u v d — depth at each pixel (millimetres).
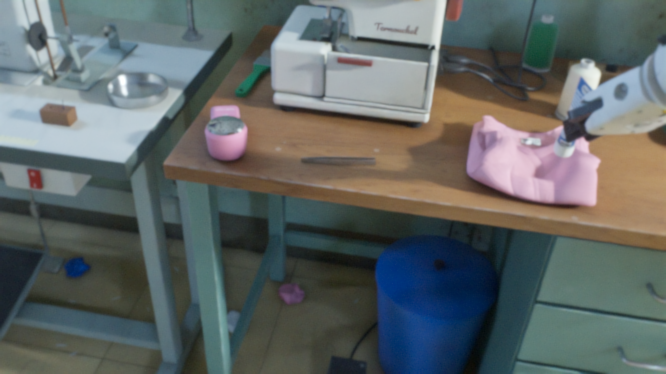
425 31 1056
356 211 1801
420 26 1052
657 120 741
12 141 1030
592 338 1074
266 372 1600
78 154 1009
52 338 1656
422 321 1386
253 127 1099
